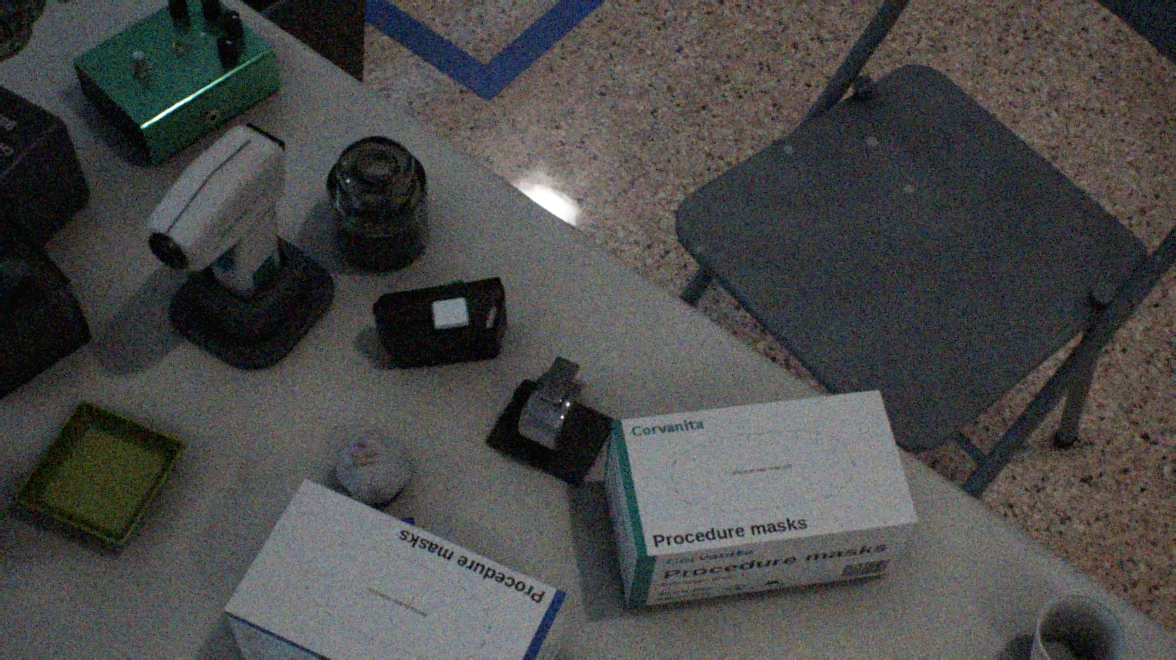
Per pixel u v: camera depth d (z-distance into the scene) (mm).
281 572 956
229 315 1107
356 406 1119
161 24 1241
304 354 1140
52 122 1124
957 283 1552
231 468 1087
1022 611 1058
